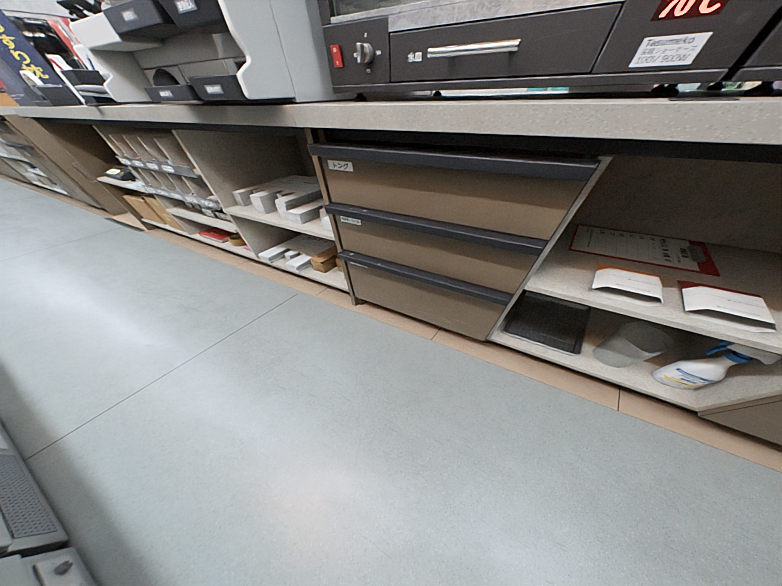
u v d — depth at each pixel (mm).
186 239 1675
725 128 264
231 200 1038
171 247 1590
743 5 257
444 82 419
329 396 786
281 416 741
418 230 571
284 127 616
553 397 764
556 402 752
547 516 554
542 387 790
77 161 1406
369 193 595
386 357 894
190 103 655
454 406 751
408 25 387
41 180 2335
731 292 499
